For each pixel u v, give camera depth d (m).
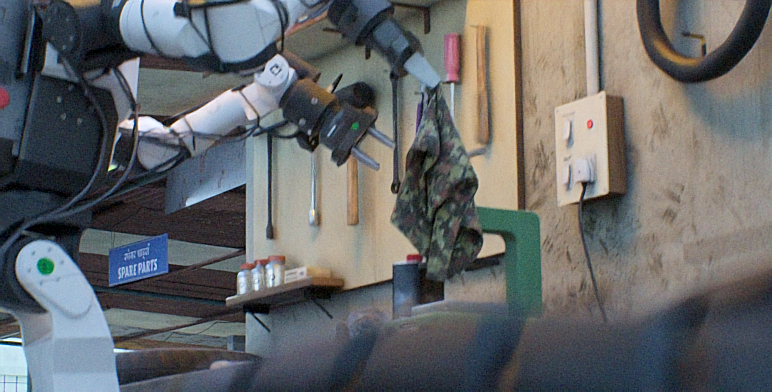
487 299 4.030
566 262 3.798
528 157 3.944
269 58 2.841
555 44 3.895
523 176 3.948
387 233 4.373
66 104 3.063
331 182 4.623
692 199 3.480
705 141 3.463
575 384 0.256
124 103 3.124
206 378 0.343
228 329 17.667
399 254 4.319
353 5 2.937
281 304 4.793
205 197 9.022
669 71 3.458
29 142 3.036
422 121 2.945
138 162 3.443
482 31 4.067
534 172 3.921
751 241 3.333
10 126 3.033
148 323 17.436
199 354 4.355
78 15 2.923
